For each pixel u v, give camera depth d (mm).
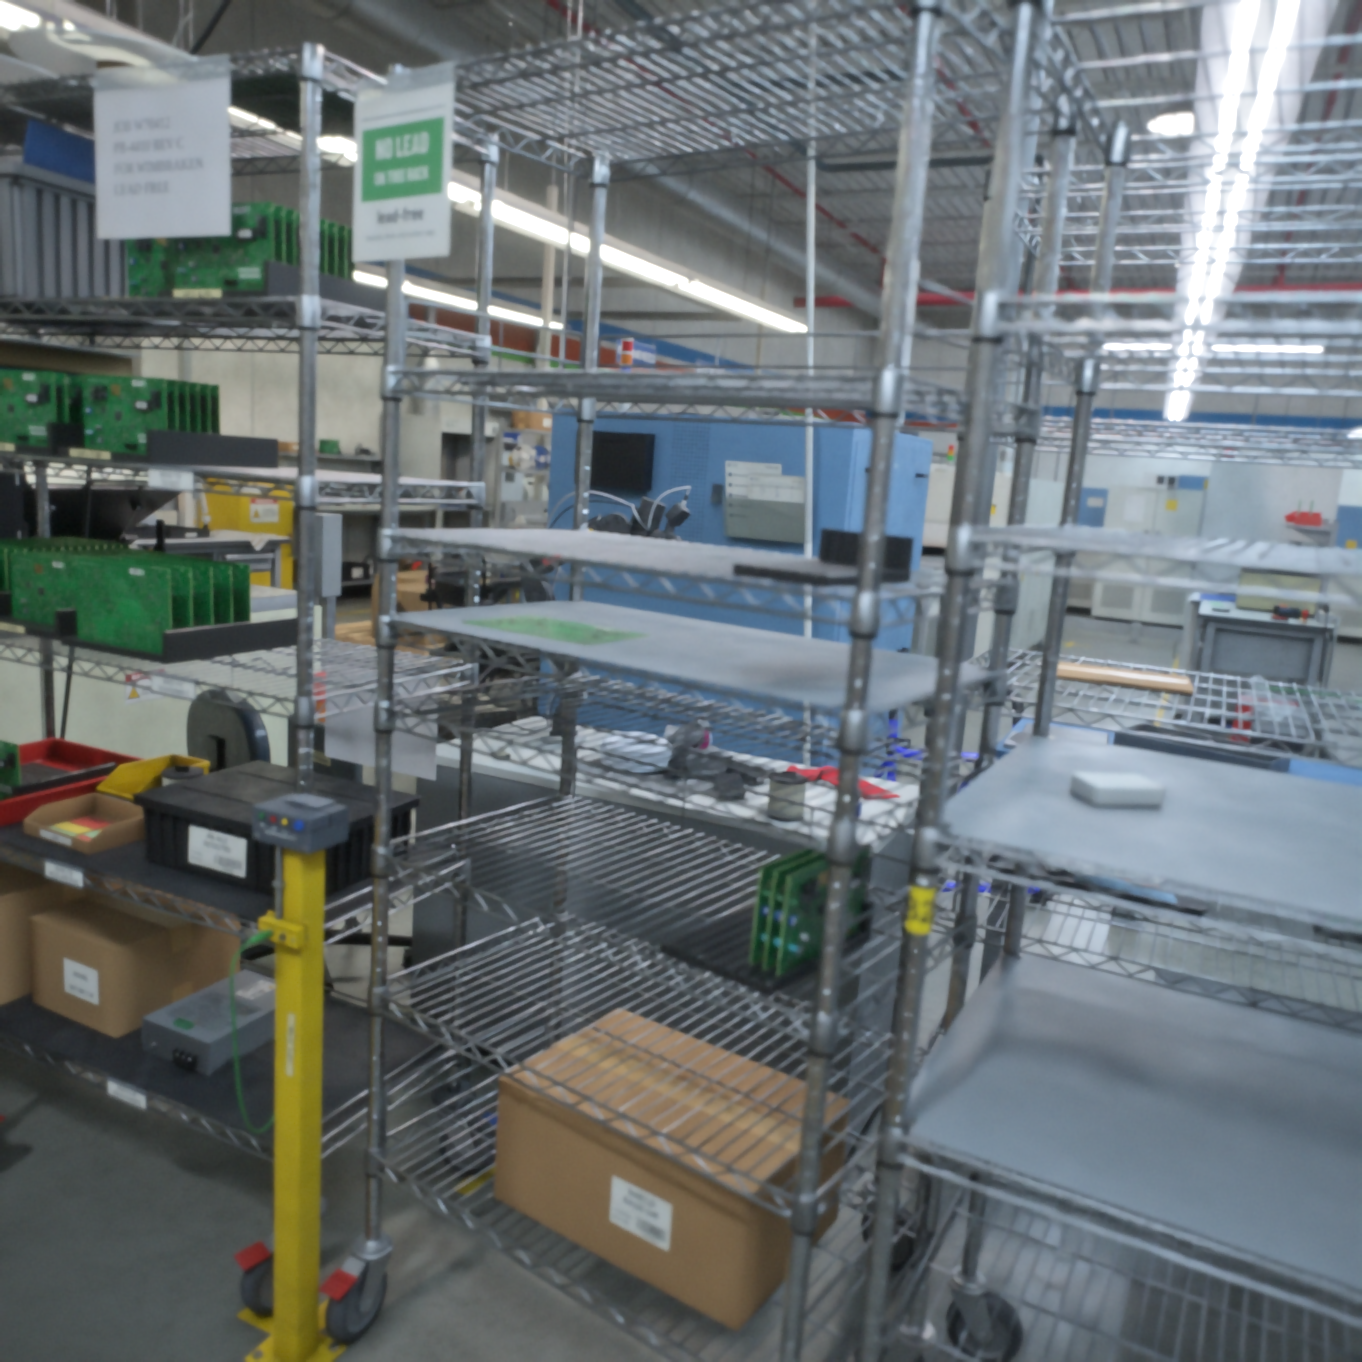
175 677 1825
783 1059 2342
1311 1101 1391
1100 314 1588
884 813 1308
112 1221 2086
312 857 1641
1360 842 1266
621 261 7490
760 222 12834
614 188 14374
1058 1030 1529
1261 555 1061
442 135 1478
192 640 1945
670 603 4451
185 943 2281
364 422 10904
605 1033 1697
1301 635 5552
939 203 16906
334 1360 1804
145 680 3116
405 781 4978
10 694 2769
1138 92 11728
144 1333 1833
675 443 4347
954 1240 2199
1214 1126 1319
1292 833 1283
